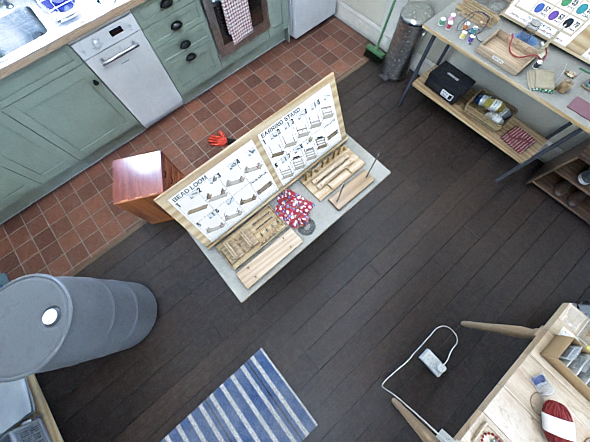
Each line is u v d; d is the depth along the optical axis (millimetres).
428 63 2266
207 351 1701
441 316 1716
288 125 1056
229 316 1768
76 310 1154
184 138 2272
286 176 1192
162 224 2011
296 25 2443
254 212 1173
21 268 1937
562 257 1812
